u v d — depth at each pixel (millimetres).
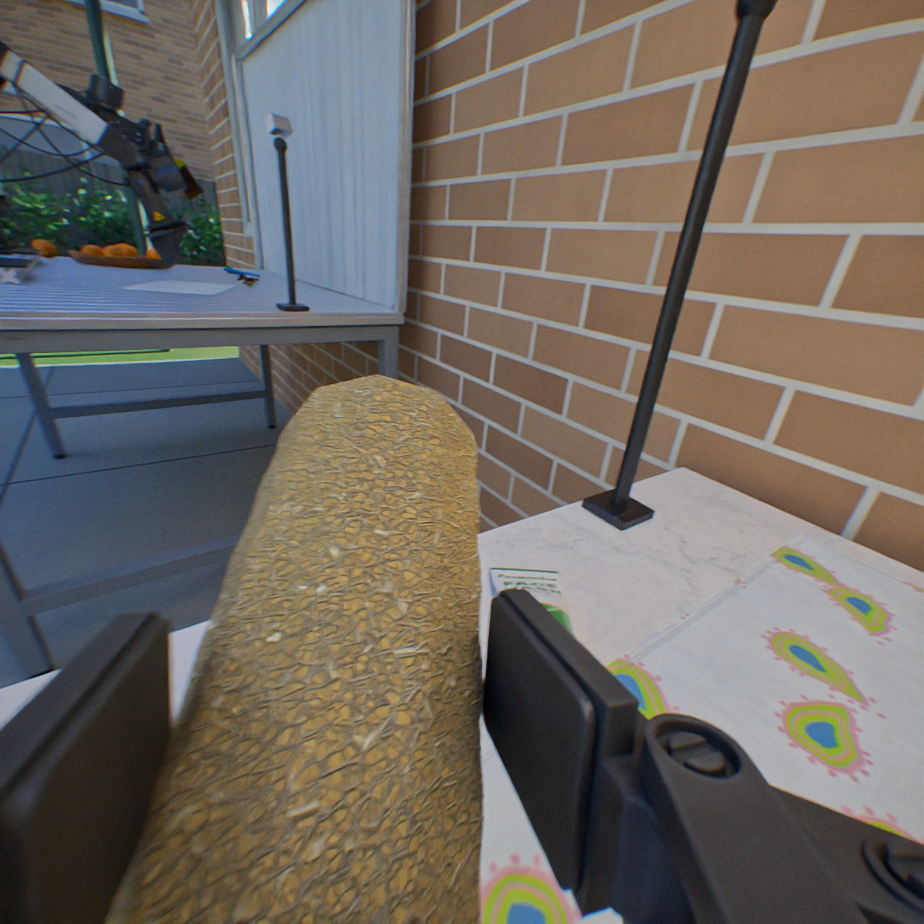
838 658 347
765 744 277
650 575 422
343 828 62
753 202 558
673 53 603
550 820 67
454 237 1068
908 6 426
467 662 89
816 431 548
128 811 62
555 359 878
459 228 1046
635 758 59
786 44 508
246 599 83
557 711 65
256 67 1708
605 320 767
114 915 63
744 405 610
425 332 1255
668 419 706
